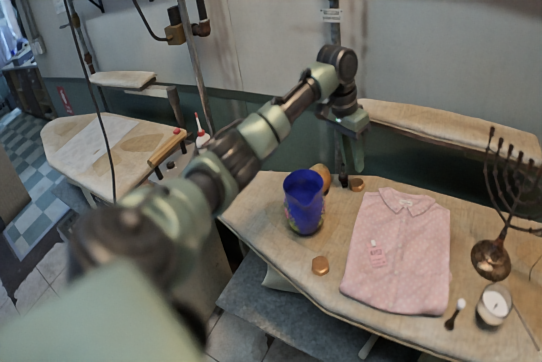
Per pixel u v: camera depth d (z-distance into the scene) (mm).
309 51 911
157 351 123
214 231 1521
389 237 699
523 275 557
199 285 1497
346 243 724
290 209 705
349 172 1092
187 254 314
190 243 315
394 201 778
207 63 1152
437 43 697
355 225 731
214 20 1021
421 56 740
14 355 122
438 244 653
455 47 675
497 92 668
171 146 958
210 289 1588
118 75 1348
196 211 360
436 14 658
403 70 789
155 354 122
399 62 783
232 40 1033
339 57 603
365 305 606
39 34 1779
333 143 1059
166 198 314
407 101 833
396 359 791
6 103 5320
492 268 575
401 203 770
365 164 1036
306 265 700
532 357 434
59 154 1292
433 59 726
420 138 725
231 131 544
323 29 847
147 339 127
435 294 551
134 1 874
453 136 666
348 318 615
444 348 510
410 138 891
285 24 899
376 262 650
